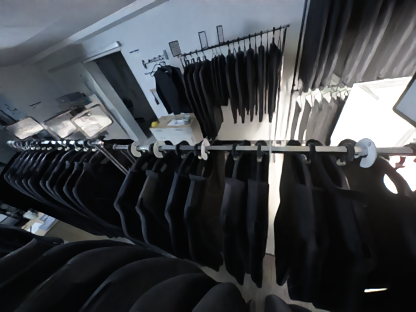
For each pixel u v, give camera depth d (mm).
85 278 227
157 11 1751
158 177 619
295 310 271
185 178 575
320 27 1080
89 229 1585
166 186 671
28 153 1083
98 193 755
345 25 1022
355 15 1127
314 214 372
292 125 2073
